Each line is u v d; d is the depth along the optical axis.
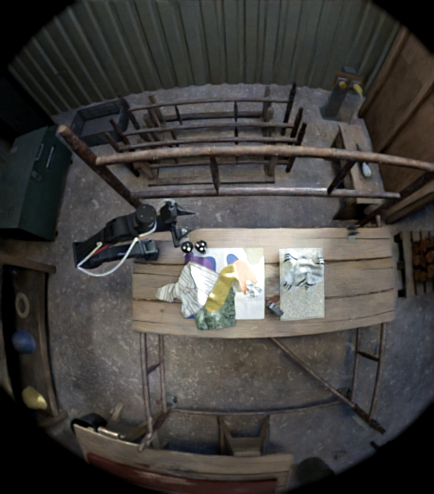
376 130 1.792
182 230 0.780
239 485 0.732
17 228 1.329
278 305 1.036
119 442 0.867
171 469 0.818
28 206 1.453
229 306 1.039
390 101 1.457
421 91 0.991
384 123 1.633
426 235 1.565
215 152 0.658
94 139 2.098
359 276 1.042
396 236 1.664
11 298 1.502
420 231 1.588
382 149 1.711
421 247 1.428
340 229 1.106
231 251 1.107
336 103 1.830
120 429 1.035
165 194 0.956
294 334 0.997
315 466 1.070
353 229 1.102
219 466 0.819
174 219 0.725
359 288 1.028
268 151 0.650
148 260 1.046
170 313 1.050
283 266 1.063
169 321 1.041
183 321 1.038
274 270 1.077
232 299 1.049
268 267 1.082
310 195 0.934
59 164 1.832
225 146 0.656
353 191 0.919
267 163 1.768
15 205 1.377
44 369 1.347
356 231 1.029
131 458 0.832
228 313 1.035
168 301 1.063
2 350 0.950
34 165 1.484
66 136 0.519
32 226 1.507
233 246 1.114
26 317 1.457
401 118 1.316
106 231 0.716
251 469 0.803
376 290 1.017
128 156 0.668
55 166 1.774
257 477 0.779
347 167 0.710
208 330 1.023
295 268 1.032
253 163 1.774
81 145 0.582
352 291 1.027
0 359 0.899
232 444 1.006
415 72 1.015
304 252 1.085
